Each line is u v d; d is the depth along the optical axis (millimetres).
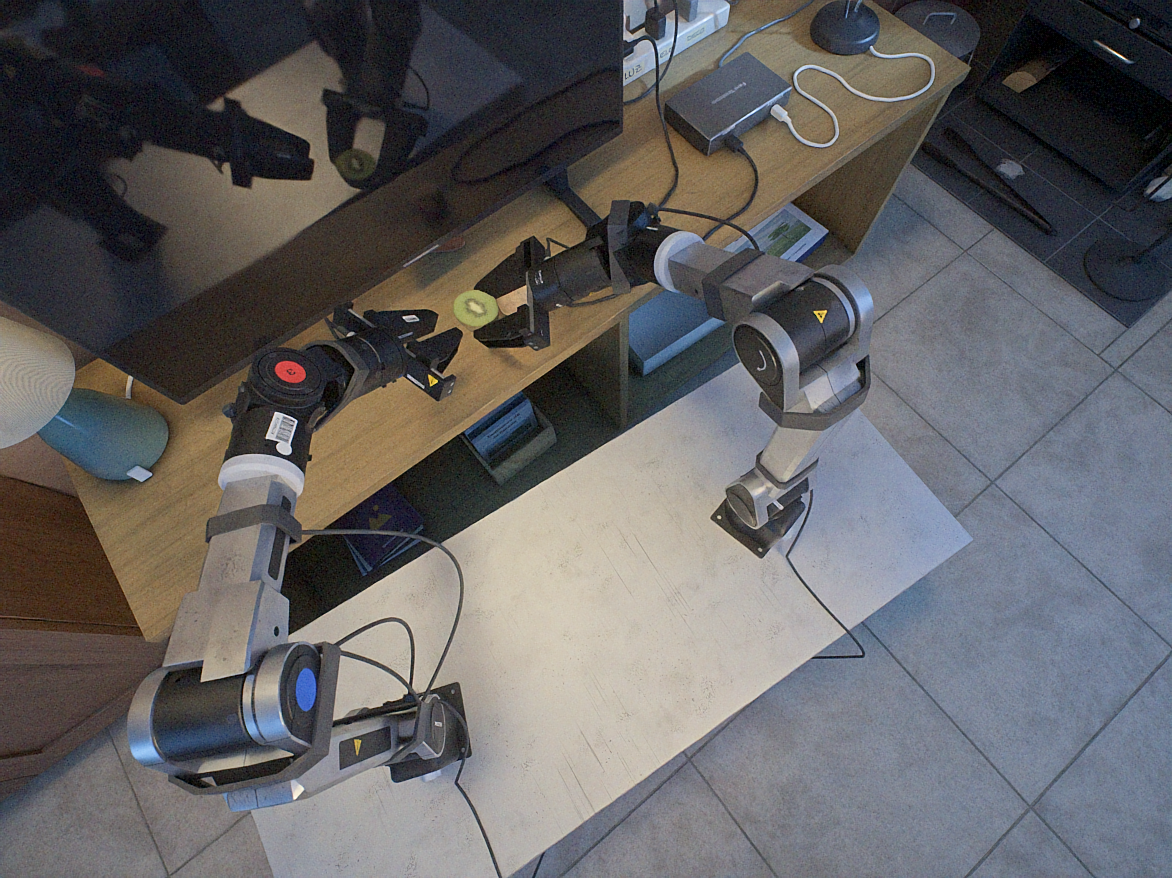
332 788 718
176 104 500
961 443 1340
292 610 1061
